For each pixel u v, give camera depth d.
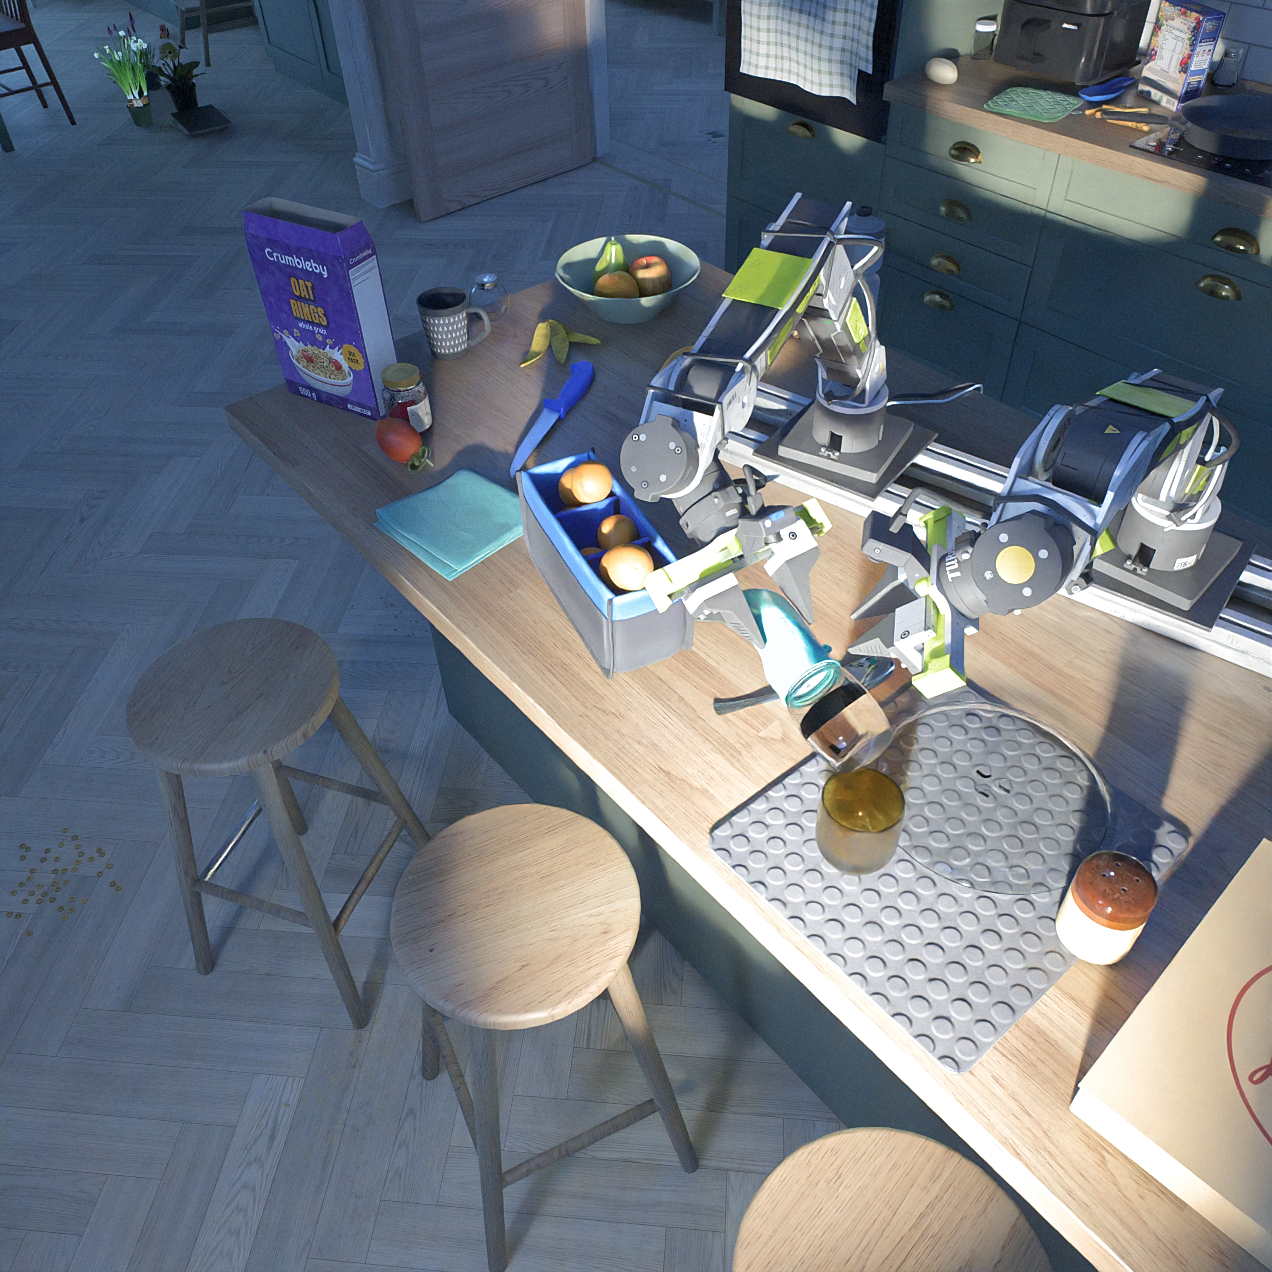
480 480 1.496
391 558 1.405
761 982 1.747
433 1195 1.693
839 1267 1.028
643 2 6.708
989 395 2.951
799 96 2.955
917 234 2.891
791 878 1.032
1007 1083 0.888
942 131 2.697
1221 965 0.909
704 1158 1.721
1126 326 2.555
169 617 2.695
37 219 4.534
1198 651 1.239
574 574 1.219
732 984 1.850
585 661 1.258
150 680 1.624
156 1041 1.891
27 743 2.405
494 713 2.180
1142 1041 0.863
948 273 2.843
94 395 3.484
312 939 2.027
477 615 1.321
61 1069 1.859
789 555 0.971
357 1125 1.775
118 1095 1.823
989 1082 0.889
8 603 2.753
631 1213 1.666
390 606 2.700
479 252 4.171
